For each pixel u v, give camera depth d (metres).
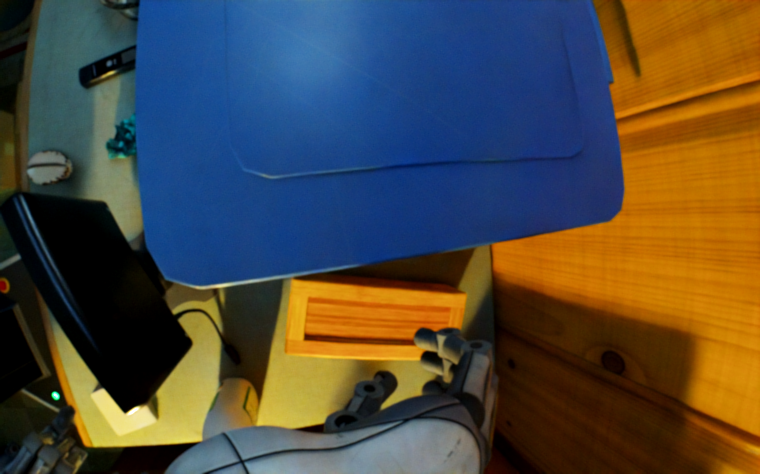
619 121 0.208
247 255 0.116
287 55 0.114
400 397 0.395
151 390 0.185
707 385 0.147
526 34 0.141
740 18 0.098
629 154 0.203
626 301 0.221
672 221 0.176
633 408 0.211
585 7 0.155
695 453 0.147
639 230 0.205
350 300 0.303
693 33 0.130
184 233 0.110
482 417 0.103
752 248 0.121
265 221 0.117
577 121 0.150
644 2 0.155
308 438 0.080
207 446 0.071
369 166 0.124
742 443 0.114
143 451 0.430
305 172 0.118
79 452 0.213
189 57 0.107
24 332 0.639
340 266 0.125
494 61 0.136
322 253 0.123
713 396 0.142
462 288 0.409
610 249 0.235
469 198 0.137
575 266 0.277
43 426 0.859
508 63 0.138
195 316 0.332
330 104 0.119
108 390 0.167
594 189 0.157
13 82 0.787
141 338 0.209
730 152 0.128
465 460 0.090
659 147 0.177
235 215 0.115
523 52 0.140
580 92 0.153
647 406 0.199
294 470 0.068
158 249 0.108
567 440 0.289
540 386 0.338
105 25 0.285
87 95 0.287
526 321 0.360
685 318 0.168
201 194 0.111
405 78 0.126
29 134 0.269
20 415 0.829
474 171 0.137
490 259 0.418
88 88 0.286
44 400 0.666
